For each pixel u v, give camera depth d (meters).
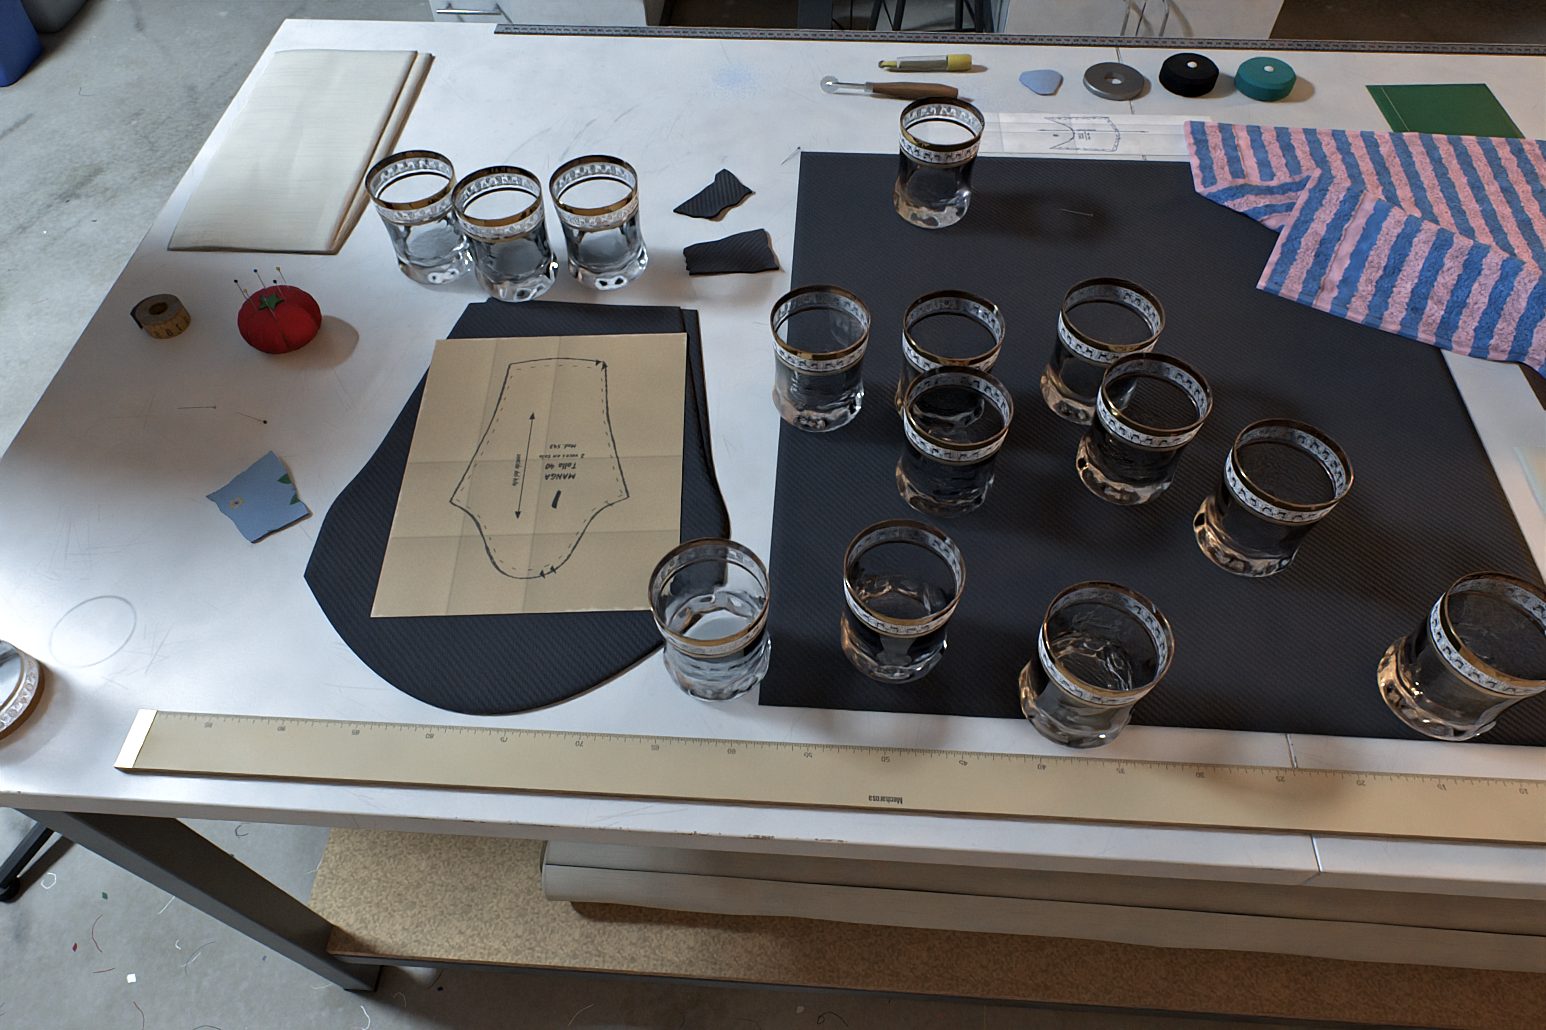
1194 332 0.874
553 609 0.719
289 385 0.854
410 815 0.638
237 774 0.650
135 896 1.492
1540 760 0.648
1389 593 0.720
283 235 0.961
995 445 0.696
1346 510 0.762
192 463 0.806
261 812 0.648
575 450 0.804
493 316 0.896
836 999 1.398
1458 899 1.173
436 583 0.733
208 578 0.742
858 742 0.661
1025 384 0.841
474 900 1.288
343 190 0.998
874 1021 1.381
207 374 0.863
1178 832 0.624
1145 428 0.689
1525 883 0.605
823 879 1.197
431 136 1.058
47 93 2.722
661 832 0.630
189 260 0.949
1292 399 0.828
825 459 0.797
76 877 1.509
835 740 0.662
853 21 2.877
